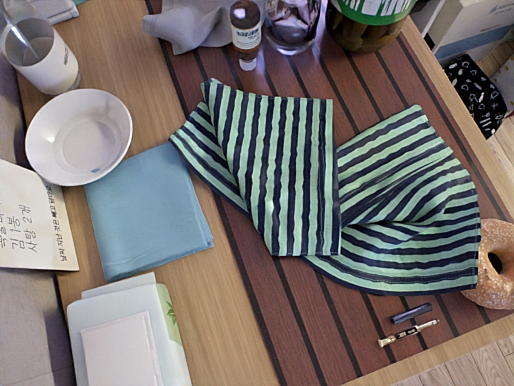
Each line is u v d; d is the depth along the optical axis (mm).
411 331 291
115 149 339
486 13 954
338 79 363
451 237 303
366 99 356
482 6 917
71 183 308
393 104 354
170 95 363
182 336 298
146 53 378
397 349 291
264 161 327
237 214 325
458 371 959
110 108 340
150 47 380
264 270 311
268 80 364
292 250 304
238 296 306
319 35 379
